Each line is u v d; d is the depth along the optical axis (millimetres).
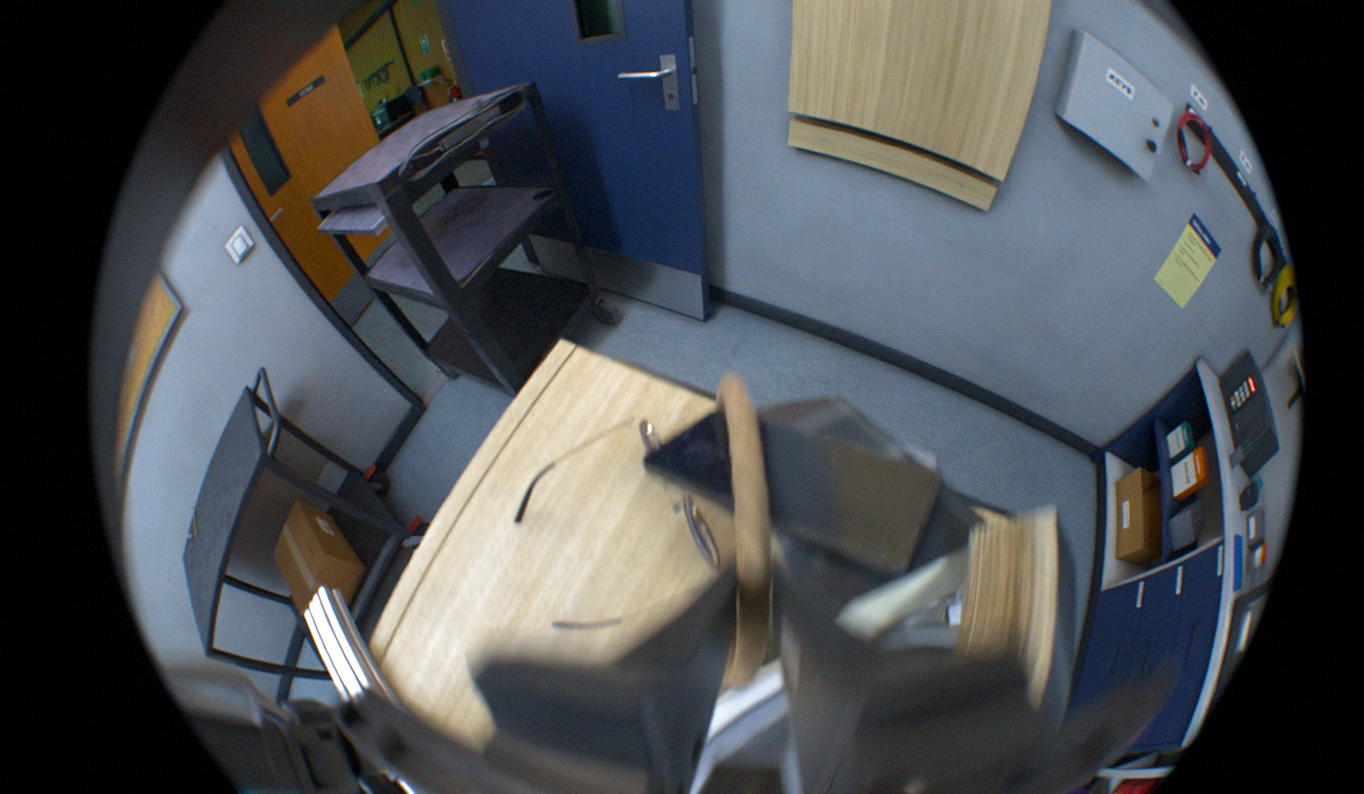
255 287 582
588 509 316
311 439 883
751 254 1403
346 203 629
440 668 230
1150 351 642
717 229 1379
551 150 987
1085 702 453
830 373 1464
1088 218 586
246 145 629
